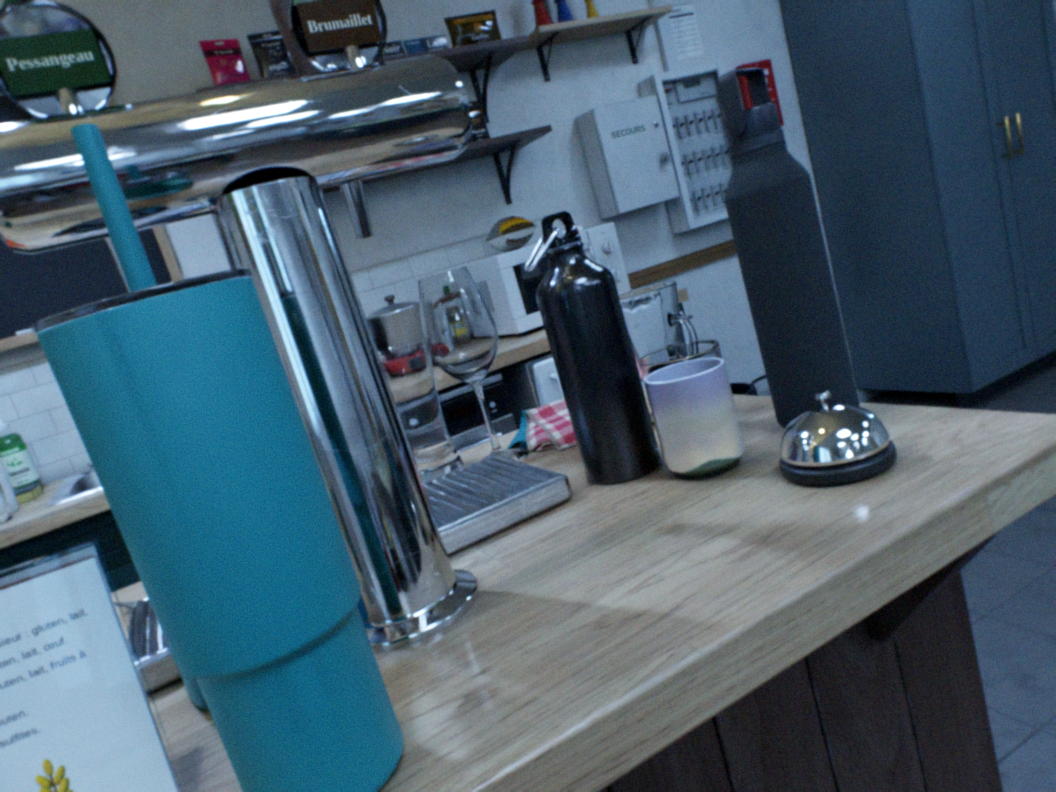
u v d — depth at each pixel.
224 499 0.321
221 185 0.470
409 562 0.524
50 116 0.441
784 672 0.603
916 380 3.448
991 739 0.725
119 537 1.860
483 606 0.537
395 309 2.320
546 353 2.395
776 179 0.638
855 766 0.645
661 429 0.660
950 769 0.701
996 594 1.987
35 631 0.385
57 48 0.460
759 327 0.687
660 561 0.527
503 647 0.473
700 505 0.602
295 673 0.344
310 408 0.498
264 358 0.341
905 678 0.668
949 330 3.226
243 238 0.478
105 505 1.800
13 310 2.213
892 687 0.660
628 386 0.692
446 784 0.363
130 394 0.307
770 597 0.442
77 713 0.386
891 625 0.617
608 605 0.487
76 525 1.812
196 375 0.314
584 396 0.692
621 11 3.061
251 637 0.331
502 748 0.377
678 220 3.174
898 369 3.511
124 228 0.335
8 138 0.420
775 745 0.603
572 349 0.683
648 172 2.994
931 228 3.142
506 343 2.431
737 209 0.661
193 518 0.319
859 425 0.563
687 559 0.518
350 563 0.376
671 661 0.408
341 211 2.621
